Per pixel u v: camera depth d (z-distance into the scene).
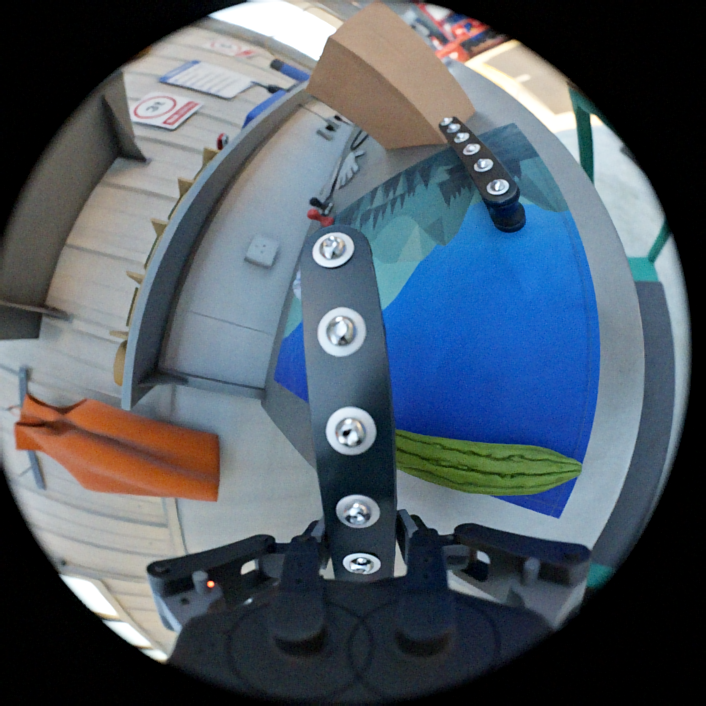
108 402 0.295
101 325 0.276
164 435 0.326
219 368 0.496
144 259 0.331
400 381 0.194
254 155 0.452
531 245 0.099
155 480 0.253
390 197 0.270
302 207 0.595
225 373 0.507
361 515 0.065
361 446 0.074
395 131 0.223
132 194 0.258
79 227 0.167
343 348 0.080
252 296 0.537
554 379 0.080
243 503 0.532
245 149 0.337
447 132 0.131
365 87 0.127
